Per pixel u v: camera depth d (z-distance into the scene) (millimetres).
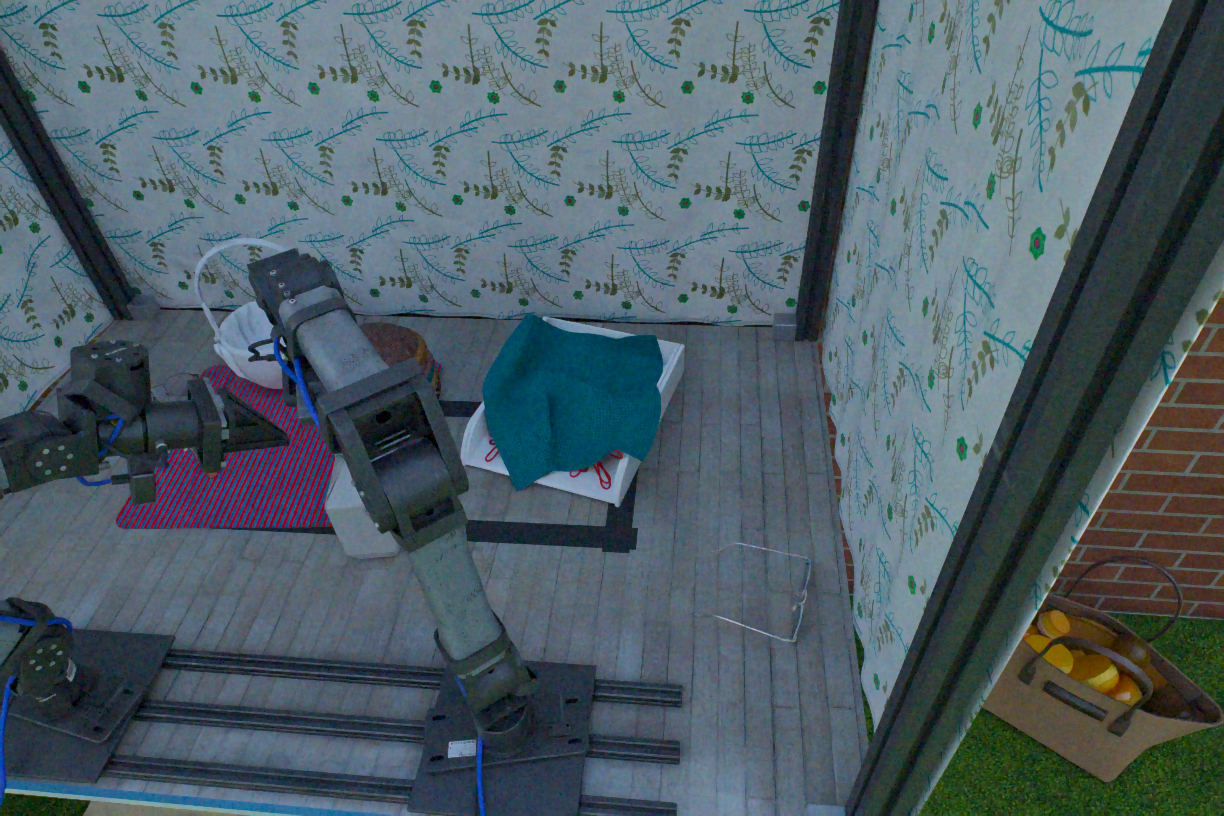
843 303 1270
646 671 1018
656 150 1297
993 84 639
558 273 1489
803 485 1229
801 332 1463
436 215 1421
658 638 1051
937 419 748
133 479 923
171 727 988
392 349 1282
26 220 1398
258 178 1401
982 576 504
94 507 1252
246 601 1116
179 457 1320
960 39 712
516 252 1456
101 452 875
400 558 1159
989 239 625
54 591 1141
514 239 1438
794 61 1182
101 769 928
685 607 1083
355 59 1246
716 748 944
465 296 1541
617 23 1172
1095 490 455
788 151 1278
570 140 1307
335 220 1447
